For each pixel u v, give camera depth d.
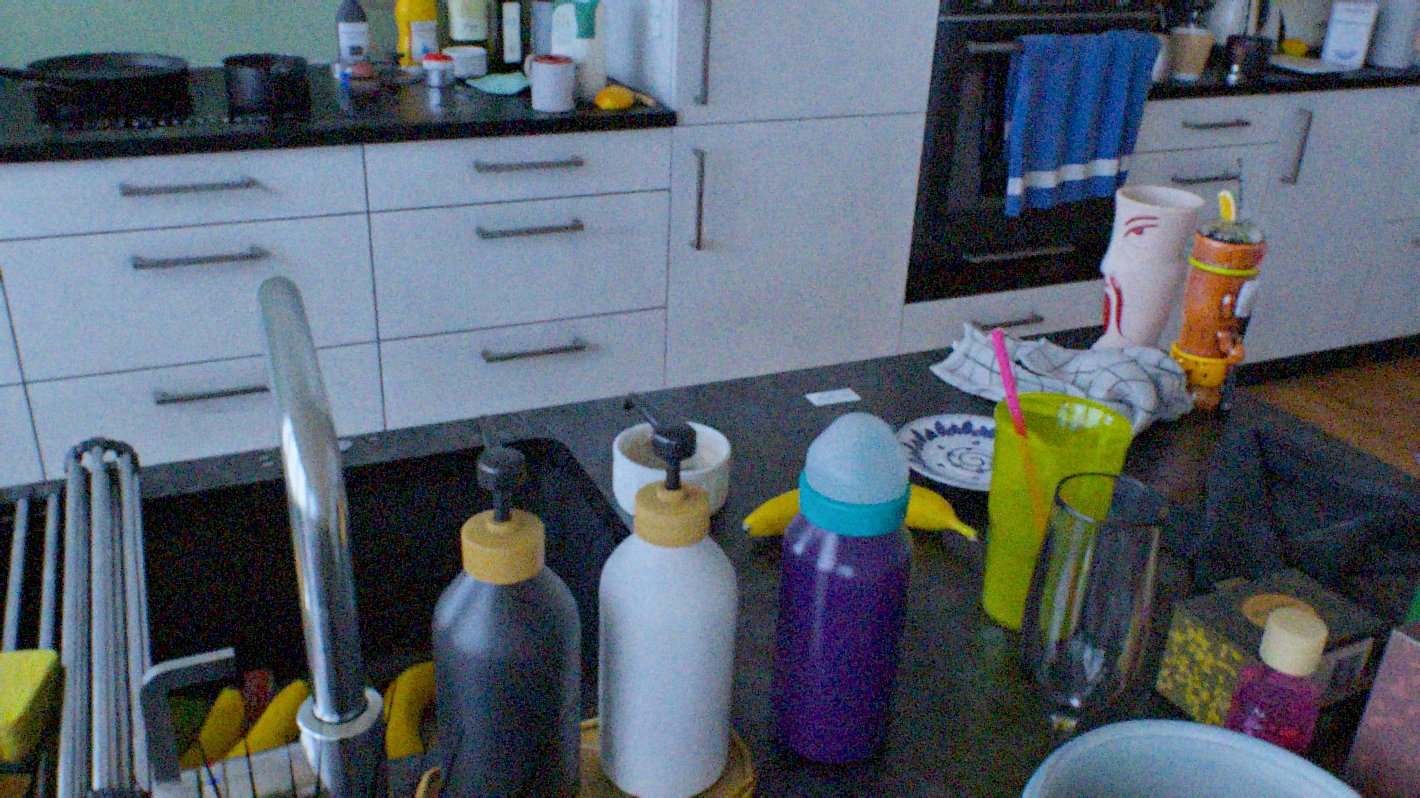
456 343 2.385
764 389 1.188
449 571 1.093
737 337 2.659
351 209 2.192
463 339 2.388
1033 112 2.677
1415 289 3.610
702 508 0.611
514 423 1.096
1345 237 3.379
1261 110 3.044
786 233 2.602
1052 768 0.547
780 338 2.708
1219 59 3.293
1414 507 0.983
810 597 0.664
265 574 1.019
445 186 2.247
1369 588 0.909
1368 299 3.535
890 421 1.135
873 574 0.651
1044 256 2.939
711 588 0.618
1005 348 0.808
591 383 2.551
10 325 2.033
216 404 2.234
